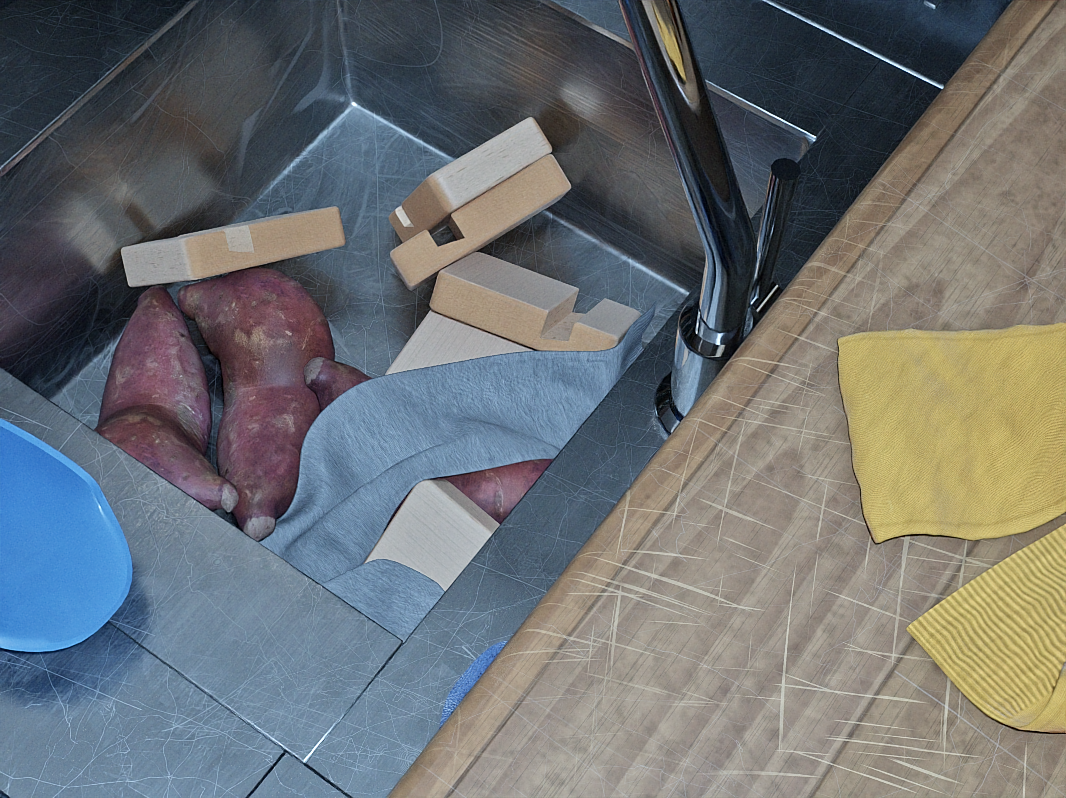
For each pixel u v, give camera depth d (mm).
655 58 644
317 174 1154
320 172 1155
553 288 1060
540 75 1033
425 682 758
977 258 632
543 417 1015
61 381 1062
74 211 984
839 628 554
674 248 1079
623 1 630
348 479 972
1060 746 533
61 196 967
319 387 982
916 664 547
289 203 1141
